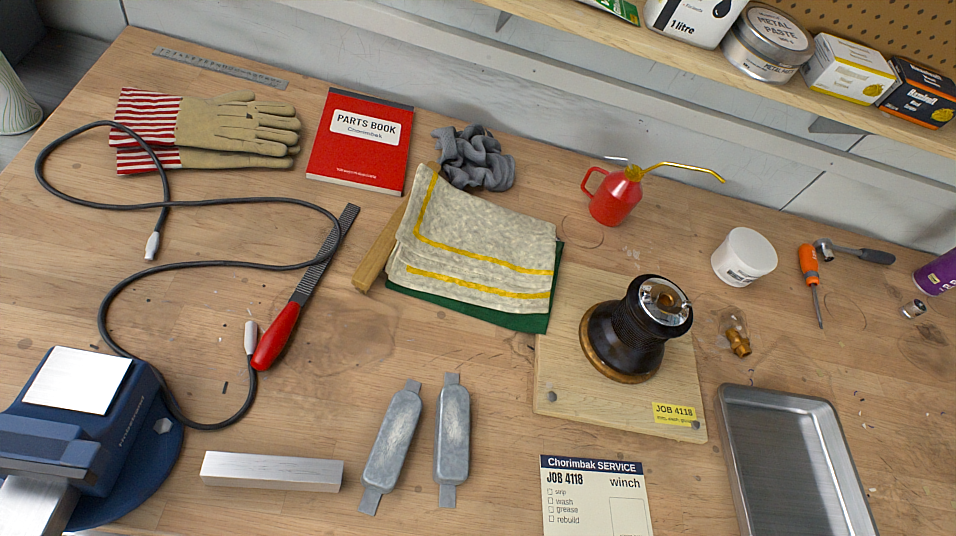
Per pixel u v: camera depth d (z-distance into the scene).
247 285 0.716
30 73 0.863
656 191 1.065
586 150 1.071
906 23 0.795
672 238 1.003
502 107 1.003
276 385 0.655
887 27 0.802
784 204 1.147
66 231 0.687
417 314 0.764
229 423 0.610
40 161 0.723
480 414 0.709
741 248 0.941
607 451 0.731
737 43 0.747
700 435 0.765
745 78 0.750
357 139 0.897
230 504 0.574
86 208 0.711
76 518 0.517
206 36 0.932
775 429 0.828
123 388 0.522
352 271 0.772
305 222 0.795
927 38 0.811
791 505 0.763
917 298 1.115
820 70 0.768
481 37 0.885
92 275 0.665
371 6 0.846
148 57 0.885
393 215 0.798
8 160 0.771
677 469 0.746
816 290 1.038
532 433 0.715
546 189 0.980
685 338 0.855
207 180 0.787
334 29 0.903
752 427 0.818
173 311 0.669
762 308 0.968
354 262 0.781
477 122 1.036
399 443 0.629
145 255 0.689
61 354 0.516
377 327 0.735
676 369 0.817
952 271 1.077
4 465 0.417
